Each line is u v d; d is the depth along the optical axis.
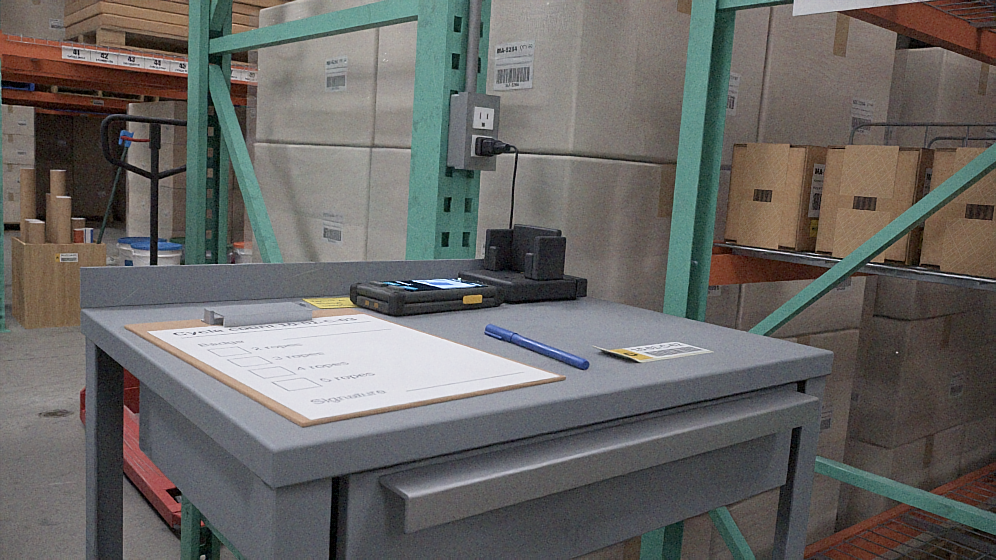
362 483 0.493
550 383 0.624
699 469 0.716
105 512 0.826
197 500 0.681
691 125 1.162
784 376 0.771
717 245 1.206
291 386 0.556
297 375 0.585
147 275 0.821
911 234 1.027
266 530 0.467
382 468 0.504
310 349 0.667
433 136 1.170
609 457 0.584
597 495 0.634
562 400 0.585
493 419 0.545
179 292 0.844
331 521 0.539
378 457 0.491
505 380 0.610
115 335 0.692
